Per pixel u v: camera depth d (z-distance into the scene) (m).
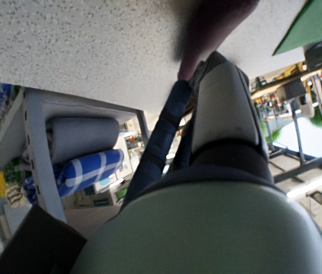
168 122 0.104
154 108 0.541
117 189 9.233
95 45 0.149
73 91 0.222
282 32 0.213
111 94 0.296
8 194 0.542
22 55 0.106
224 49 0.251
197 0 0.127
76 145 0.369
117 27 0.136
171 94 0.104
